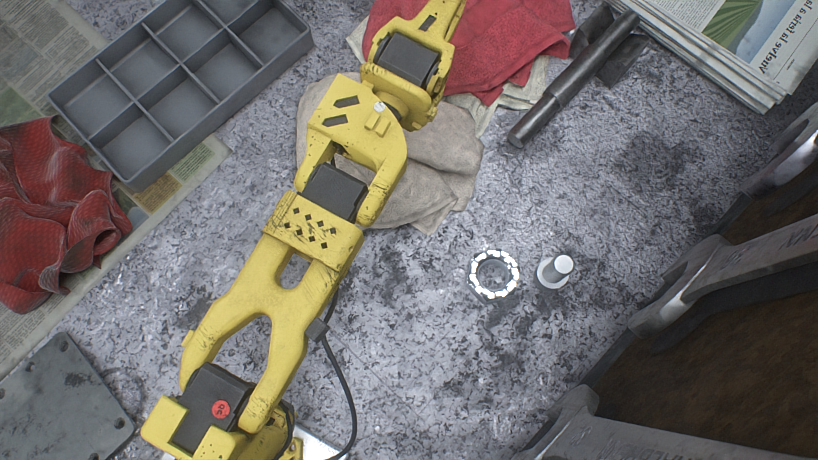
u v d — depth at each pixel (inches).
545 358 24.86
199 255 25.81
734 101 27.11
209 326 14.94
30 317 25.25
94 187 26.04
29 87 27.34
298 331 14.91
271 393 14.62
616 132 26.84
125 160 26.42
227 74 27.28
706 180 26.37
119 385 24.73
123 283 25.58
